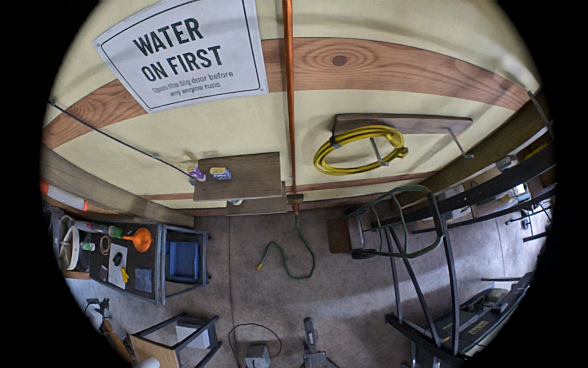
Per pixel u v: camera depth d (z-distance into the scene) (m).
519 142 0.459
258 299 1.414
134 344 0.551
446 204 0.761
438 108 0.457
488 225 1.639
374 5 0.209
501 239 1.523
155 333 1.116
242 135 0.522
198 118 0.424
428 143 0.677
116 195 0.782
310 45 0.279
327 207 1.817
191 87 0.324
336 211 1.798
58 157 0.377
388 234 1.466
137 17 0.158
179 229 1.098
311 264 1.570
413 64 0.314
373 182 1.128
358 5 0.212
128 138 0.435
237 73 0.315
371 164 0.718
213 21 0.211
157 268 0.783
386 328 1.253
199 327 1.100
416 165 0.923
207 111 0.407
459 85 0.356
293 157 0.634
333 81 0.362
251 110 0.428
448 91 0.382
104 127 0.360
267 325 1.302
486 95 0.376
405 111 0.473
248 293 1.436
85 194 0.548
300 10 0.221
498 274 1.310
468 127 0.563
